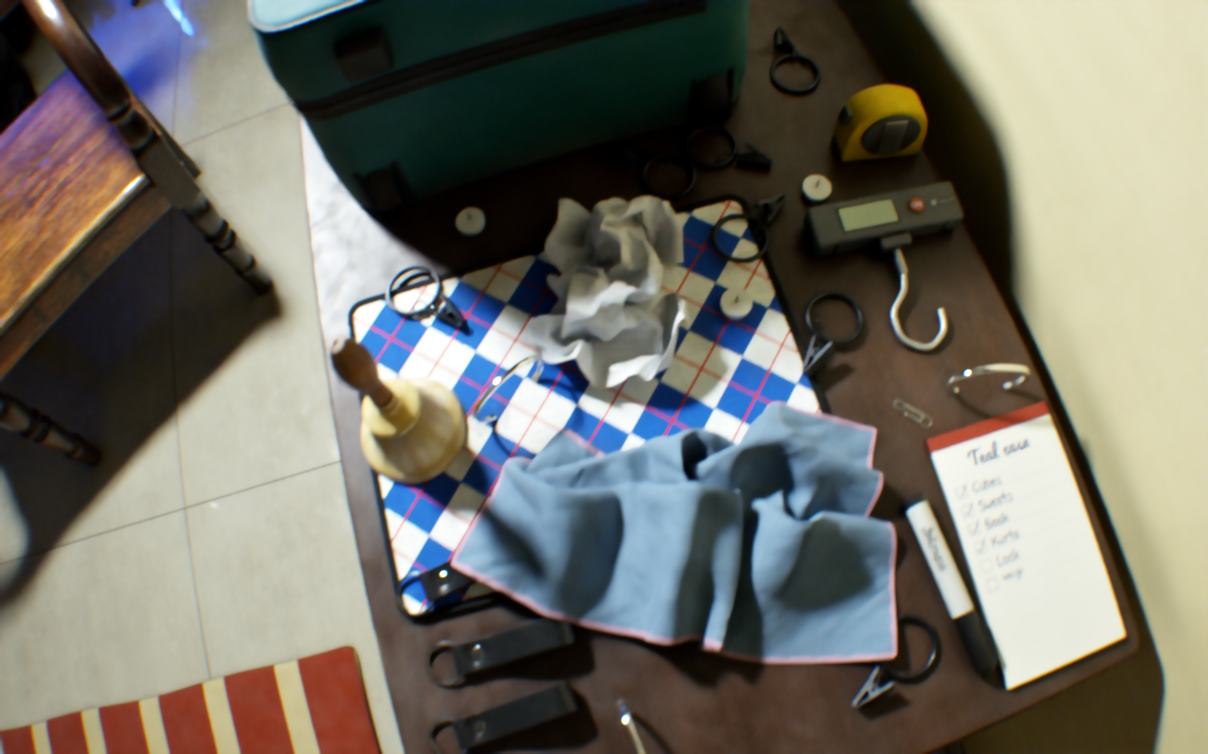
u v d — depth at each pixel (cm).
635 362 59.7
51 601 128.0
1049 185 55.8
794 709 52.5
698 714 52.8
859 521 55.4
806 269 64.3
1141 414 51.8
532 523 55.4
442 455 58.8
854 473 55.6
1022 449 57.6
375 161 61.3
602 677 54.0
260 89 168.5
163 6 184.2
